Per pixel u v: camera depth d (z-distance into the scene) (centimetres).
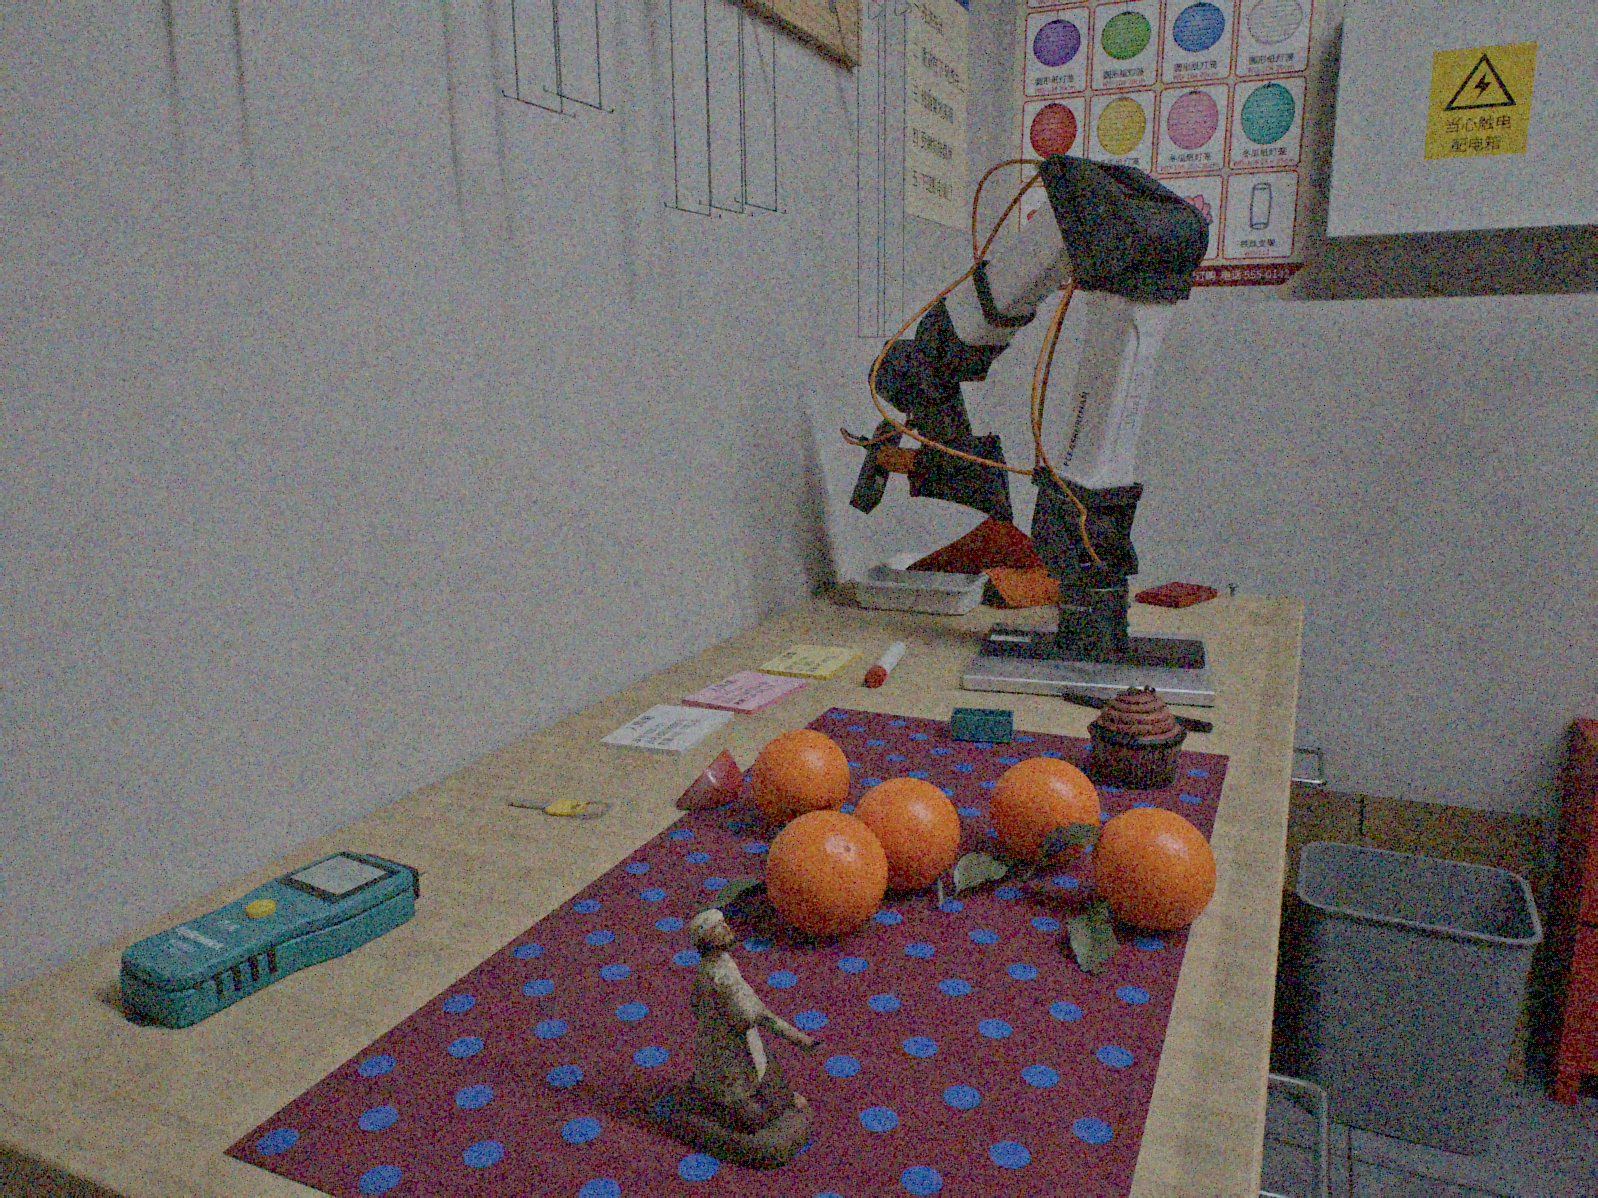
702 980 43.1
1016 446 213.8
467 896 63.8
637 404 103.0
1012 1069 47.6
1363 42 170.5
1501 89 164.6
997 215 207.2
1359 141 173.1
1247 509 199.3
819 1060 48.4
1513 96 164.2
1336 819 199.5
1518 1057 183.1
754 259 121.9
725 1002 42.0
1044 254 103.7
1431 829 193.7
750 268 121.2
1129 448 102.3
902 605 132.1
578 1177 41.7
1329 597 196.5
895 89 156.6
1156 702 77.8
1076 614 105.0
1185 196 193.7
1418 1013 164.1
